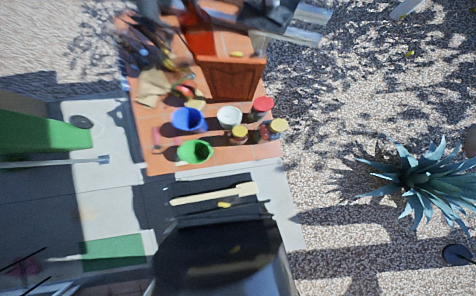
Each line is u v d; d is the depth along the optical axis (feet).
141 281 4.173
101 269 4.187
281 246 1.153
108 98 4.599
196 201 1.619
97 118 4.549
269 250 1.108
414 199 3.628
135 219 4.308
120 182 4.393
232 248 1.194
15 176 4.418
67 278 4.186
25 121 3.039
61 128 3.693
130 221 4.304
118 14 1.627
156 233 4.275
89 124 4.386
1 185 4.398
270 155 1.499
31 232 4.289
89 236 4.274
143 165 4.431
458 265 4.139
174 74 1.571
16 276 4.038
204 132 1.504
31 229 4.295
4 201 4.361
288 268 1.153
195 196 1.516
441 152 3.602
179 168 1.492
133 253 4.218
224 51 1.589
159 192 4.366
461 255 4.104
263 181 4.381
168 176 4.402
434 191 3.239
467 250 4.169
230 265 1.017
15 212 4.335
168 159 1.500
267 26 1.482
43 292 3.904
